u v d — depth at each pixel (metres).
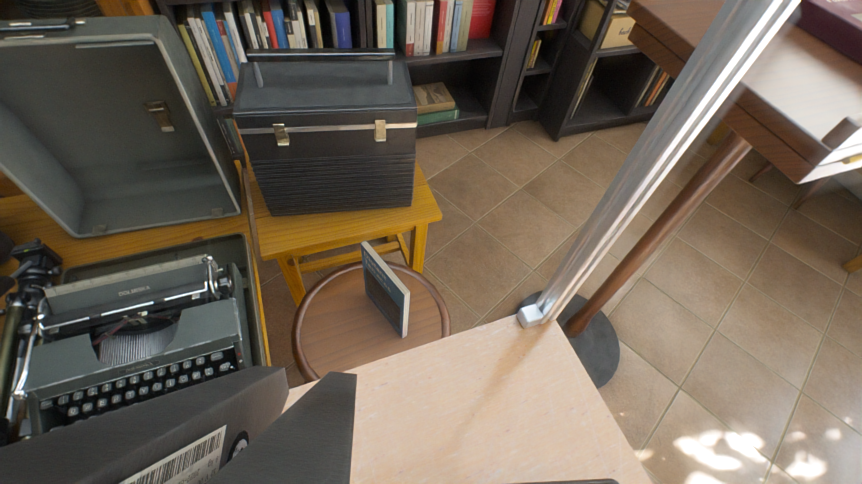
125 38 0.597
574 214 1.719
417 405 0.370
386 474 0.335
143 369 0.640
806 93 0.463
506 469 0.346
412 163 0.891
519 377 0.394
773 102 0.445
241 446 0.070
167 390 0.666
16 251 0.776
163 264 0.693
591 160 1.936
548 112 1.980
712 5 0.586
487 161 1.862
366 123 0.786
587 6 1.656
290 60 0.732
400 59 1.562
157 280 0.692
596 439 0.367
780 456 1.217
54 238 0.868
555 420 0.373
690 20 0.549
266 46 1.354
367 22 1.381
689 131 0.229
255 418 0.077
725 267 1.627
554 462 0.353
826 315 1.535
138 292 0.685
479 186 1.763
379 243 1.536
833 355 1.437
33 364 0.611
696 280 1.575
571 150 1.968
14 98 0.732
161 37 0.625
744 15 0.182
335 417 0.061
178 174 0.958
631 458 0.360
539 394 0.386
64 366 0.615
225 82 1.410
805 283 1.617
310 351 0.969
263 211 0.963
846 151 0.415
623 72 1.986
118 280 0.675
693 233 1.719
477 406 0.374
